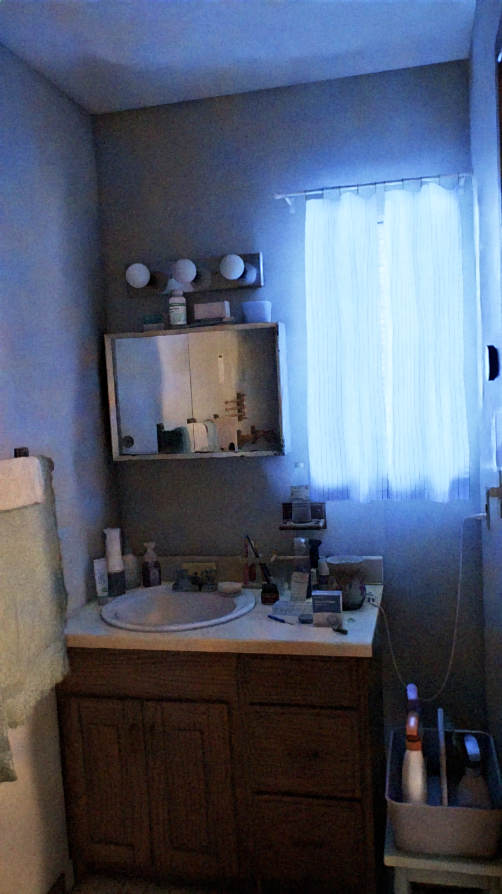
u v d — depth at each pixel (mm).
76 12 1833
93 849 2127
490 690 2195
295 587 2261
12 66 2020
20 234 2032
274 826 1990
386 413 2295
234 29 1963
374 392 2309
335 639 1912
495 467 1766
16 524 1780
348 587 2102
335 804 1950
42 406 2117
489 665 2201
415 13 1929
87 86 2274
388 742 2476
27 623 1810
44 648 1885
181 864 2066
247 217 2419
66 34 1941
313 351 2285
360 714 1926
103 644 2047
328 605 2003
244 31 1977
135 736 2060
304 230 2380
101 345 2519
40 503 1865
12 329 1976
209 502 2542
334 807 1947
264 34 2000
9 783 1891
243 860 2042
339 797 1961
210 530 2551
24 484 1812
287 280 2408
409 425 2271
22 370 2018
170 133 2452
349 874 1953
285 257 2402
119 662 2073
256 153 2392
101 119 2503
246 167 2404
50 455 2153
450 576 2376
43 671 1887
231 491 2520
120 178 2507
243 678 1992
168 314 2513
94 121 2509
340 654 1893
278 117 2365
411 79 2262
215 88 2341
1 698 1624
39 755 2038
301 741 1949
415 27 2006
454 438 2260
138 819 2084
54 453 2176
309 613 2121
